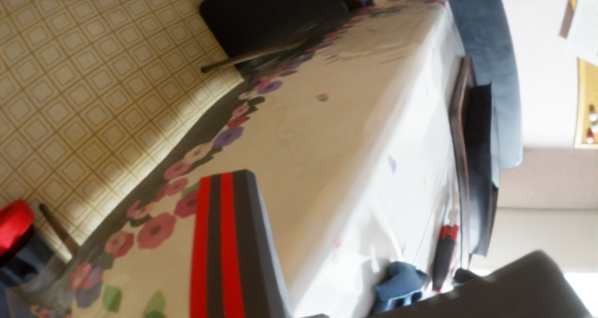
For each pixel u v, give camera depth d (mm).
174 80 881
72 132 652
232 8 854
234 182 82
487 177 416
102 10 668
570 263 720
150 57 811
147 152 824
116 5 698
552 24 511
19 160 539
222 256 56
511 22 582
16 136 531
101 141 716
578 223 813
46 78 581
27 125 554
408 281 195
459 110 354
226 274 52
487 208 455
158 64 834
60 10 570
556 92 642
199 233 64
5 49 474
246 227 64
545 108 701
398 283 194
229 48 995
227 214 69
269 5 799
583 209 839
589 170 728
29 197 558
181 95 904
